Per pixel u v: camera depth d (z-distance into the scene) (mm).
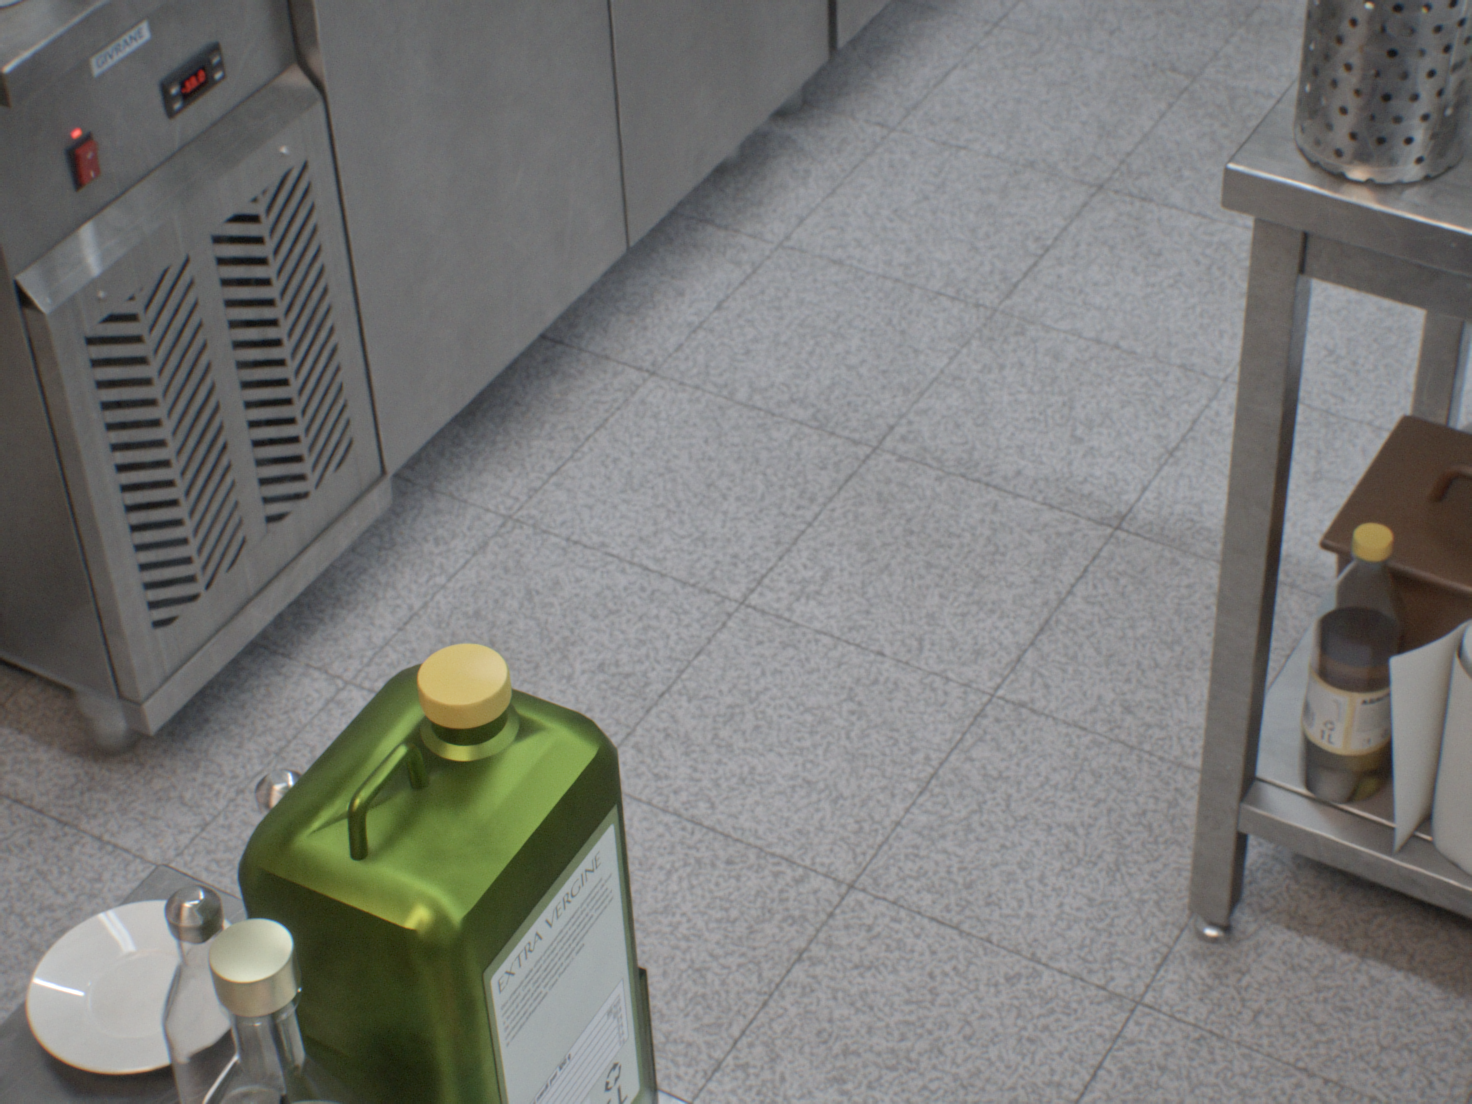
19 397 2502
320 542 2890
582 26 3035
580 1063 1297
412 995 1173
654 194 3295
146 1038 1445
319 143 2683
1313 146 2078
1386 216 2045
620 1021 1325
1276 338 2189
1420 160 2085
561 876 1217
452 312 2985
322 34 2631
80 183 2439
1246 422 2254
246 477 2749
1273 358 2202
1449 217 2031
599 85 3106
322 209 2721
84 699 2841
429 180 2867
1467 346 2762
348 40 2670
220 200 2576
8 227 2380
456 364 3025
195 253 2568
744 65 3392
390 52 2737
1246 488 2295
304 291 2737
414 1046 1198
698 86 3307
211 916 1292
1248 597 2365
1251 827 2529
